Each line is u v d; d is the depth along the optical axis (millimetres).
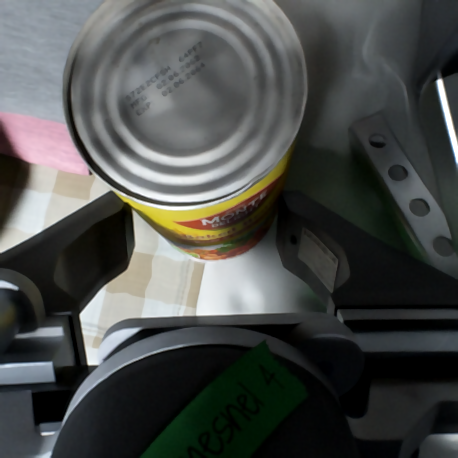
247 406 50
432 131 138
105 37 120
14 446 70
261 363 58
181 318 71
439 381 85
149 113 114
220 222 125
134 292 202
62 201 216
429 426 82
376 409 78
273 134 110
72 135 112
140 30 120
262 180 108
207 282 202
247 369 56
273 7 118
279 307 197
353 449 58
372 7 234
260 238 192
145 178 109
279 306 198
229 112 113
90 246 130
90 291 133
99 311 201
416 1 234
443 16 189
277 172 116
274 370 58
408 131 215
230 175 108
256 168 108
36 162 216
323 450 50
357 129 208
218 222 124
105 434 50
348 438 59
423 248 177
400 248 201
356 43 230
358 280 104
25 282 83
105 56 118
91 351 198
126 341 69
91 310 201
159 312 199
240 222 135
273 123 111
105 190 216
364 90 223
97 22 122
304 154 216
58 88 210
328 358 69
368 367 87
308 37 232
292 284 200
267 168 108
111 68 118
